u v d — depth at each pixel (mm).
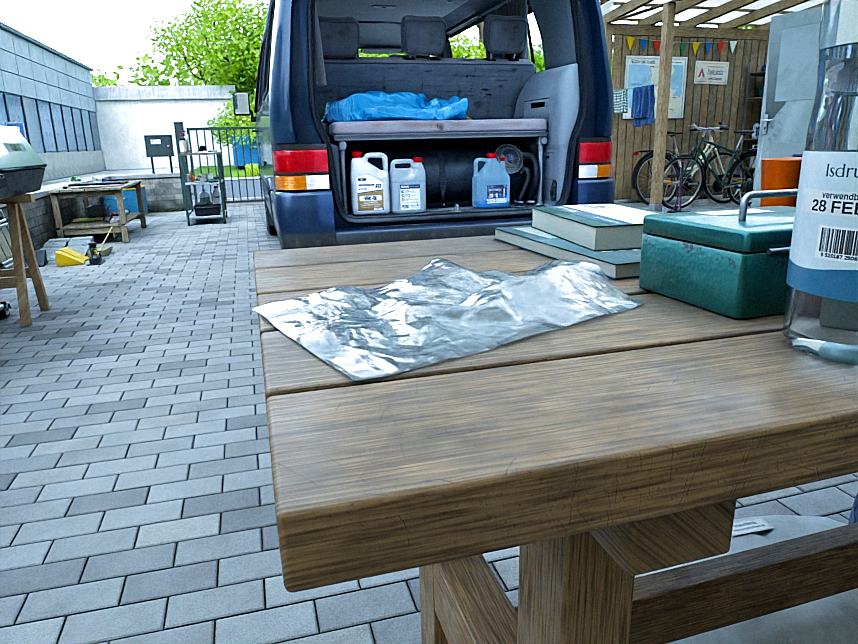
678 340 438
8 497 1703
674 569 790
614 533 356
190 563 1423
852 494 1620
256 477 1785
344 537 253
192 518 1594
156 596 1316
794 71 5625
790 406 325
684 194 8943
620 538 350
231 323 3341
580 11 3194
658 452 288
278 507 248
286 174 2936
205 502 1665
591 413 323
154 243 6216
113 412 2252
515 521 275
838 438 319
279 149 2931
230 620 1245
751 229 466
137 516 1605
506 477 268
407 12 4609
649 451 287
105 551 1466
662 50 6988
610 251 683
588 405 333
